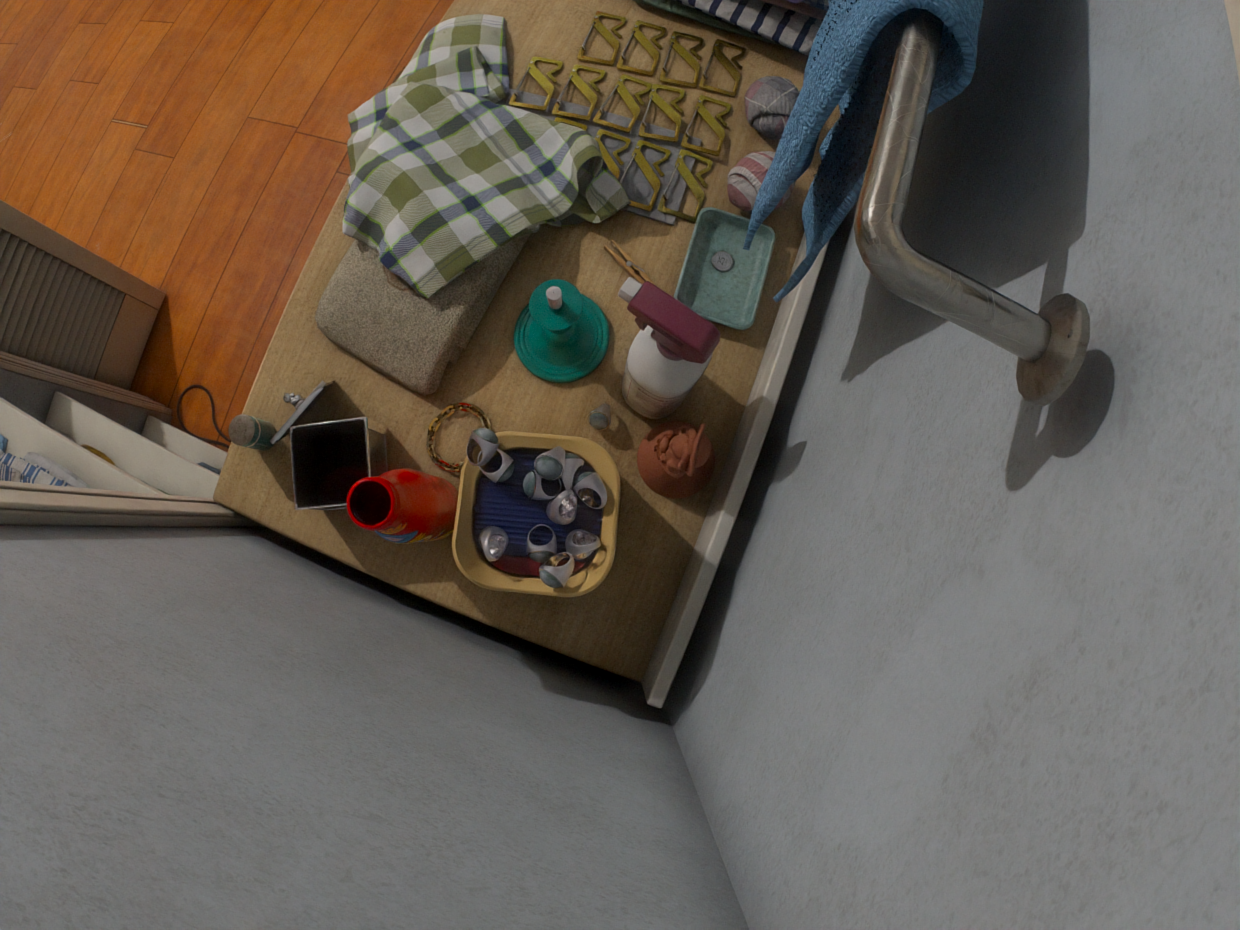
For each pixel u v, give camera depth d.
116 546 0.480
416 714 0.451
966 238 0.369
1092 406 0.203
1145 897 0.100
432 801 0.332
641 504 0.757
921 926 0.177
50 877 0.138
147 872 0.171
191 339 1.675
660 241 0.781
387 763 0.355
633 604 0.749
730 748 0.469
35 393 1.101
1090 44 0.243
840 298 0.659
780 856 0.308
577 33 0.804
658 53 0.799
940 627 0.261
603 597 0.749
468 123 0.754
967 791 0.193
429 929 0.219
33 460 0.751
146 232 1.700
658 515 0.756
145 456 1.151
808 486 0.545
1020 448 0.246
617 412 0.765
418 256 0.704
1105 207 0.218
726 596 0.686
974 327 0.202
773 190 0.394
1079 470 0.201
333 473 0.730
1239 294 0.134
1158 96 0.183
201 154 1.720
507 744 0.464
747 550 0.674
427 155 0.729
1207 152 0.152
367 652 0.542
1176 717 0.119
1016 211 0.306
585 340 0.754
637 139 0.787
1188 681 0.120
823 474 0.516
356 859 0.247
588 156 0.710
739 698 0.501
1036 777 0.163
